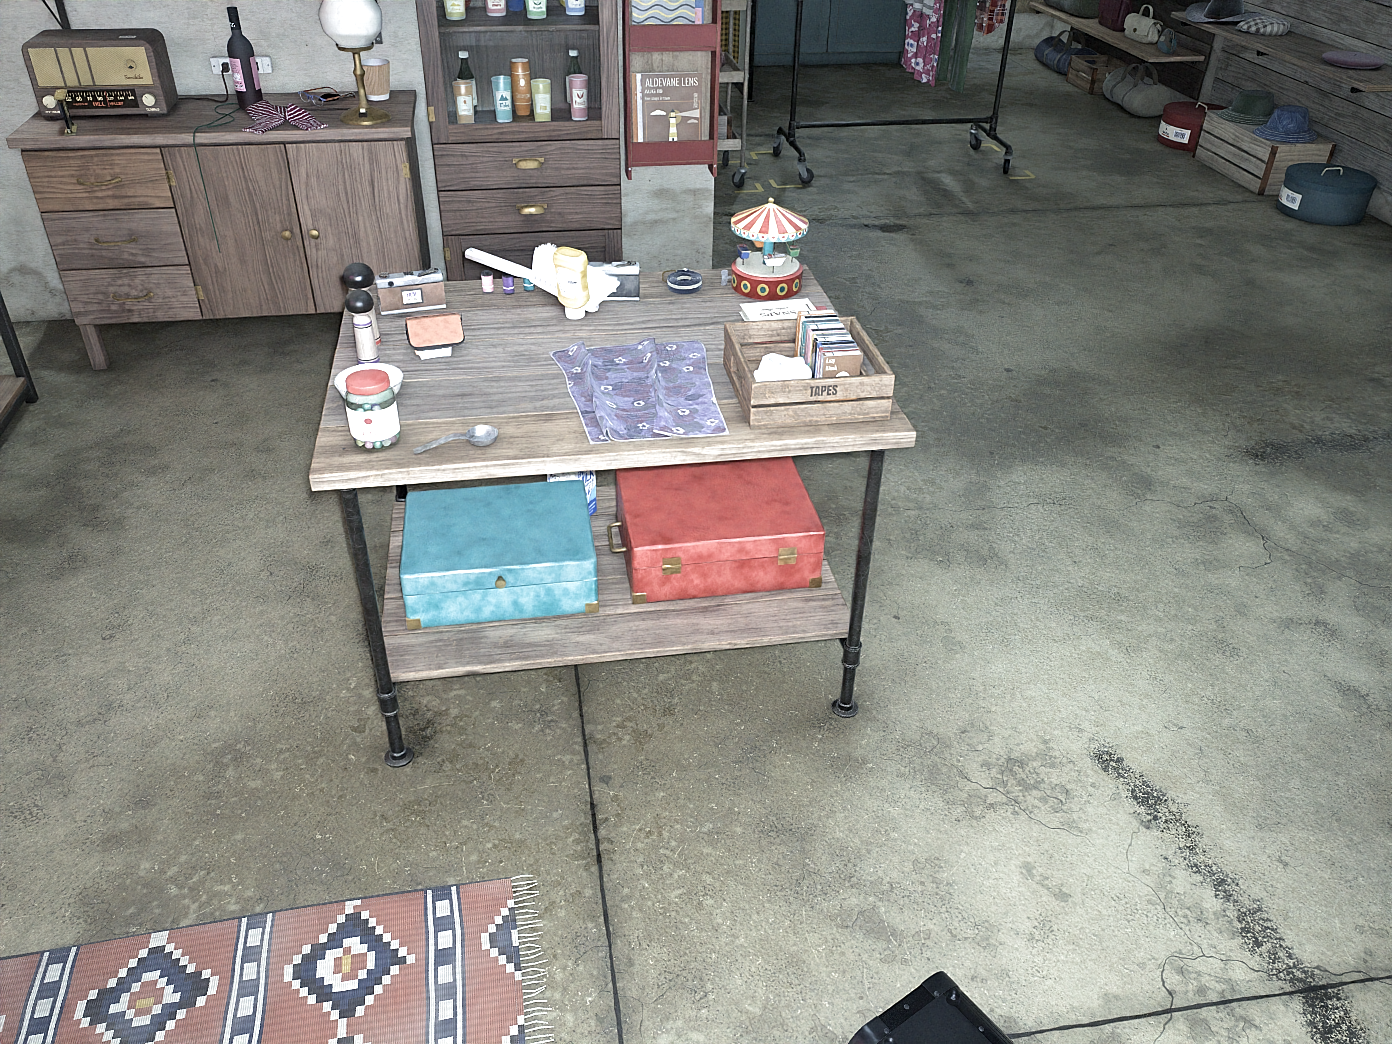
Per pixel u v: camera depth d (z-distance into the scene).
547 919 1.988
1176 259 4.681
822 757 2.321
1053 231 4.930
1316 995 1.894
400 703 2.428
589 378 2.070
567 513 2.451
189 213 3.429
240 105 3.489
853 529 3.006
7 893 2.011
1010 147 5.497
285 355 3.793
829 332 2.060
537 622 2.368
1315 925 2.008
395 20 3.632
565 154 3.609
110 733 2.339
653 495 2.498
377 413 1.866
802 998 1.871
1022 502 3.131
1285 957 1.953
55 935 1.943
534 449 1.925
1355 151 5.228
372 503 3.065
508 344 2.261
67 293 3.502
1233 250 4.780
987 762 2.318
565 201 3.695
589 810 2.194
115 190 3.355
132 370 3.682
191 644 2.574
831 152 5.844
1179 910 2.029
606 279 2.350
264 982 1.871
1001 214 5.101
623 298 2.445
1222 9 5.705
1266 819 2.207
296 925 1.962
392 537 2.604
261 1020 1.816
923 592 2.785
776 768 2.294
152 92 3.373
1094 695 2.490
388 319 2.348
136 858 2.079
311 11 3.576
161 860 2.077
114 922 1.966
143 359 3.749
